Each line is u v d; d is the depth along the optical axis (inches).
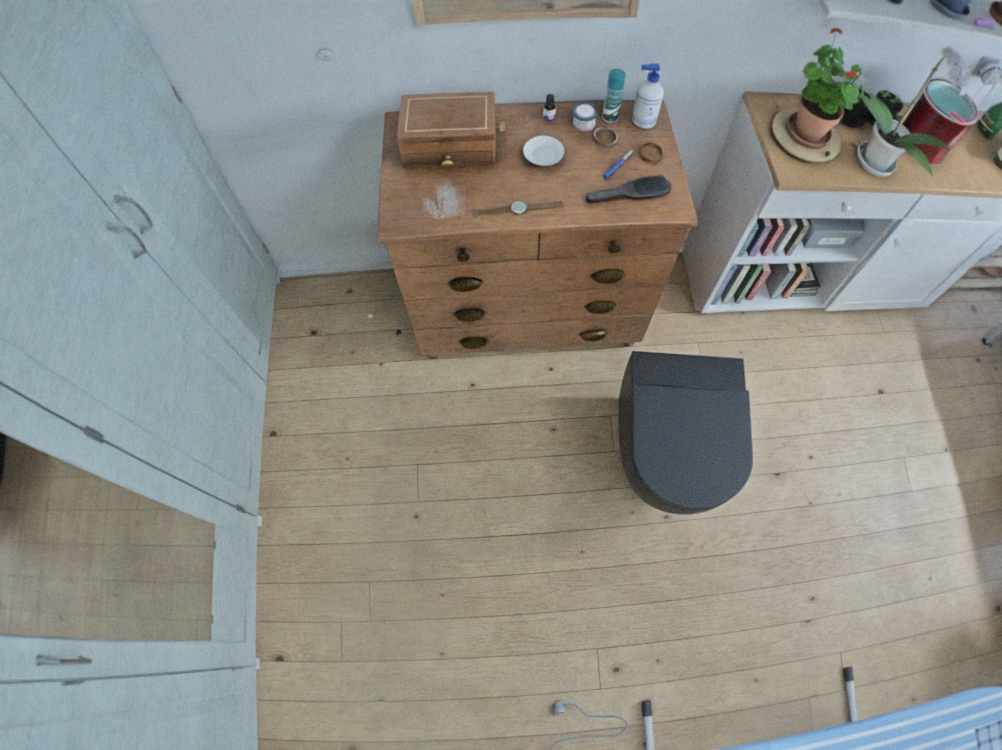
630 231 63.73
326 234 90.02
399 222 61.86
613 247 64.41
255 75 61.35
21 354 37.44
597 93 68.51
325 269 97.71
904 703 72.91
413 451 87.74
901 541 81.85
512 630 78.42
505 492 85.51
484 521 83.98
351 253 95.22
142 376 54.49
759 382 91.58
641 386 72.97
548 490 85.60
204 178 69.52
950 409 89.64
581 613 79.22
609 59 63.81
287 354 93.53
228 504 72.73
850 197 66.16
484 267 68.45
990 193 63.50
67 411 42.56
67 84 41.66
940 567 80.11
